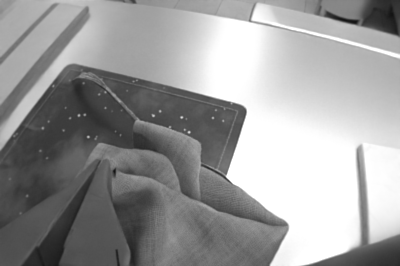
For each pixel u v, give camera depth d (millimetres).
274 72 310
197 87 299
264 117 278
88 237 93
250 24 357
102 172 137
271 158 253
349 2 1625
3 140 266
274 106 285
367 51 333
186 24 357
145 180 172
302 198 233
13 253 83
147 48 333
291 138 264
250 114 280
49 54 330
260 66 315
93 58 326
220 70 312
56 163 249
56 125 272
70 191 120
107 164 146
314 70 313
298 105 286
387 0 1960
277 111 281
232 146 258
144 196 176
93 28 358
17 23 355
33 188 236
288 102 288
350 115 279
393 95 294
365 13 1688
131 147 258
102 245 90
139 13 373
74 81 303
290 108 283
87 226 98
